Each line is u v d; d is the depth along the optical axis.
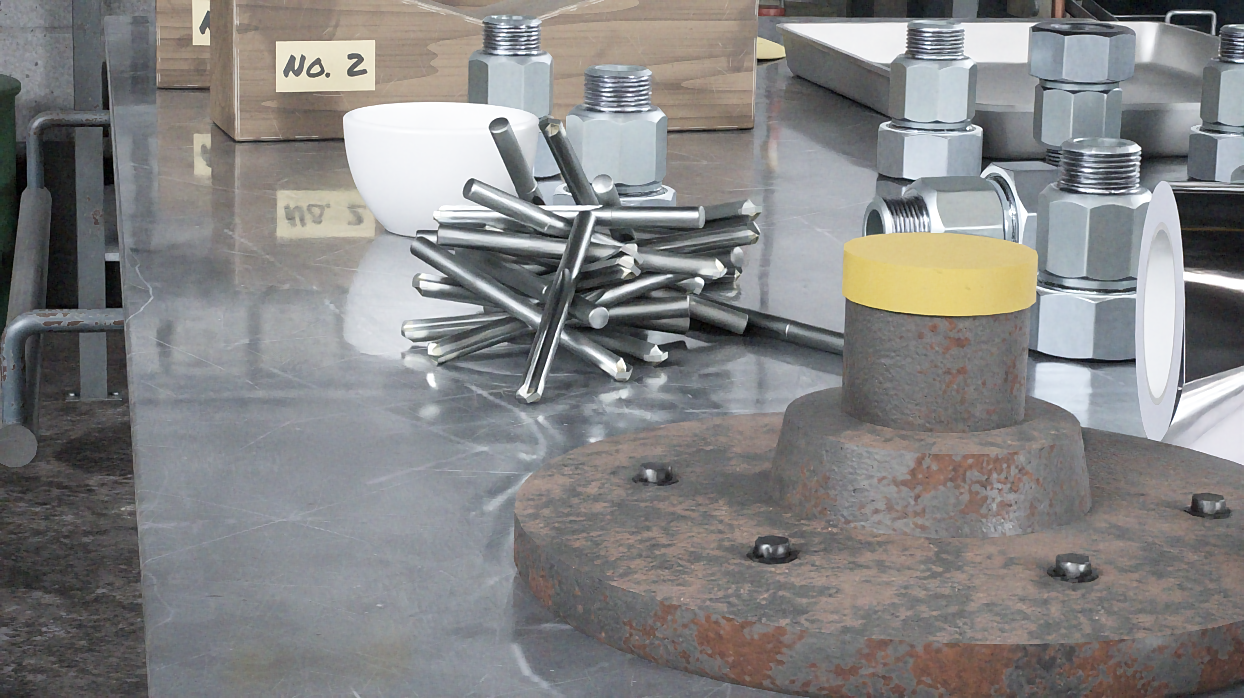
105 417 4.492
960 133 1.607
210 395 1.088
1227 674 0.783
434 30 1.717
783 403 1.096
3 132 4.863
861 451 0.839
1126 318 1.172
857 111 1.885
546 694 0.770
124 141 1.691
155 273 1.312
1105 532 0.843
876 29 2.090
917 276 0.838
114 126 1.750
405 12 1.709
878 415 0.854
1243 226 1.002
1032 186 1.289
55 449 4.297
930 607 0.778
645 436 0.956
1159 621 0.776
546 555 0.832
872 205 1.292
